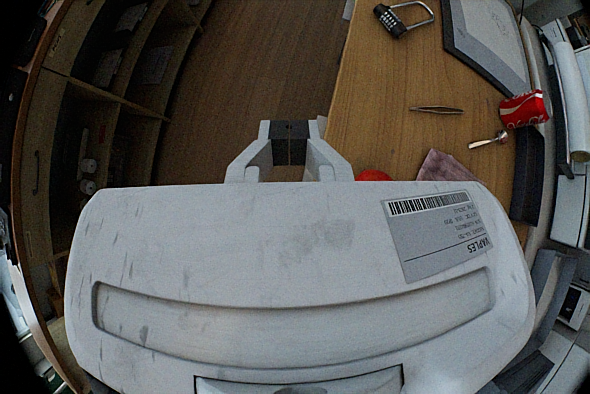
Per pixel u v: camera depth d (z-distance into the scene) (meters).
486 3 0.259
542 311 0.359
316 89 1.118
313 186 0.066
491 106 0.284
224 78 1.076
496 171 0.293
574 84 0.153
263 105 1.106
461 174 0.273
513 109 0.240
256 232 0.055
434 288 0.052
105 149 0.612
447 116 0.278
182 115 1.073
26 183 0.169
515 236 0.056
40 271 0.638
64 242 0.406
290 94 1.111
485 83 0.280
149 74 0.928
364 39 0.262
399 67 0.268
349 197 0.064
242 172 0.076
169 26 0.904
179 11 0.767
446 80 0.274
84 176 0.606
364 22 0.260
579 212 0.203
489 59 0.269
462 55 0.265
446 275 0.051
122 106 0.702
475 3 0.257
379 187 0.068
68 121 0.545
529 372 0.234
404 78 0.270
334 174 0.080
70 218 0.566
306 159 0.102
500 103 0.275
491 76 0.272
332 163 0.083
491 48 0.267
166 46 0.922
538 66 0.291
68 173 0.547
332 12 1.082
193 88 1.065
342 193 0.065
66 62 0.225
